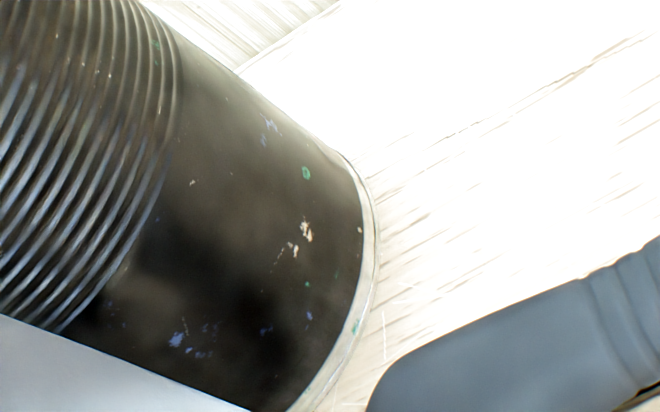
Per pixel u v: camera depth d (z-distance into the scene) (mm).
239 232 270
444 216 295
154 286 259
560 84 287
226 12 372
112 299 256
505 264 275
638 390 218
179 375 275
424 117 315
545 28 299
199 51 290
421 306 287
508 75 301
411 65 327
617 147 267
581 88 282
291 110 354
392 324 290
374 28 345
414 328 285
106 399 111
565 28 294
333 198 297
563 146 278
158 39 269
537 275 267
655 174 256
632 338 209
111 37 254
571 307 219
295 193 285
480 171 293
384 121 325
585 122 277
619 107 272
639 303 210
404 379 235
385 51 337
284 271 279
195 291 265
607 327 212
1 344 112
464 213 291
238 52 385
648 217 253
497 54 307
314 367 289
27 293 248
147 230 254
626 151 265
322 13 365
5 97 232
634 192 258
